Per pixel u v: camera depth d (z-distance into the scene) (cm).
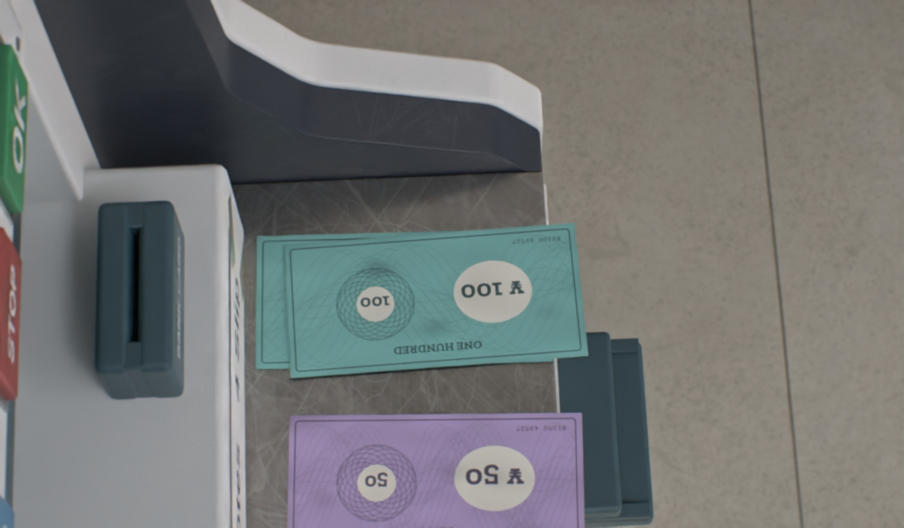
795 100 211.3
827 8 214.8
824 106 211.0
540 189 115.6
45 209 106.1
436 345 112.3
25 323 104.0
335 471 110.1
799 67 212.5
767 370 201.4
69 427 102.1
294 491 109.7
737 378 201.2
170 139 110.4
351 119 112.0
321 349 112.2
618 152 209.4
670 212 207.1
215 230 105.7
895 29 214.0
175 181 106.6
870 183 208.1
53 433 102.0
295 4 215.4
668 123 210.4
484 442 110.6
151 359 98.8
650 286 204.5
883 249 205.6
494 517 109.2
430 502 109.5
